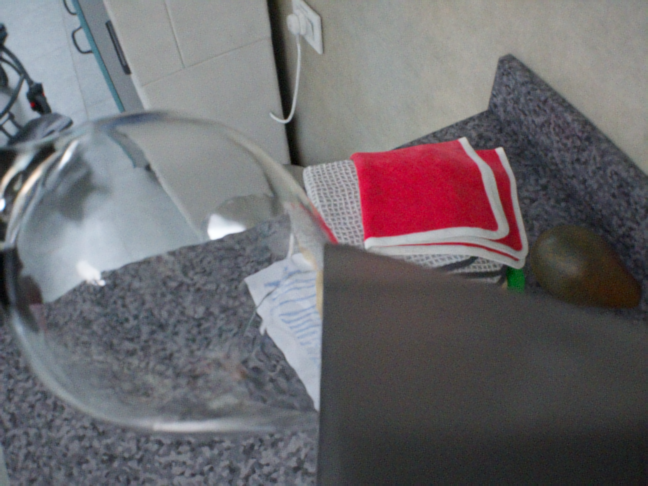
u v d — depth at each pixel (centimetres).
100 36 139.2
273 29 123.9
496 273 43.1
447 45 61.9
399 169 47.6
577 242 38.6
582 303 40.2
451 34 60.0
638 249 43.9
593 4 38.6
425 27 64.4
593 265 38.1
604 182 44.8
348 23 84.6
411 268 6.3
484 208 46.2
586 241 38.5
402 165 47.9
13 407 41.1
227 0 99.7
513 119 53.7
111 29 113.0
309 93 120.6
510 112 53.6
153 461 38.3
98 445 39.1
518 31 49.1
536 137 51.4
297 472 37.3
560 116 46.6
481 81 59.0
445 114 70.0
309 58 109.9
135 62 100.4
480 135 55.1
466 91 62.9
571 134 46.3
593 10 38.9
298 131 144.3
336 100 106.5
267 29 109.9
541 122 49.6
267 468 37.6
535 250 41.0
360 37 83.0
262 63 116.5
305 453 38.1
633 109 40.0
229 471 37.6
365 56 84.7
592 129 44.7
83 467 38.1
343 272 5.7
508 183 50.1
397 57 75.0
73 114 200.4
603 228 47.4
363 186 46.2
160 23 96.5
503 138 54.7
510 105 53.1
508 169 51.6
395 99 81.9
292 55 119.6
